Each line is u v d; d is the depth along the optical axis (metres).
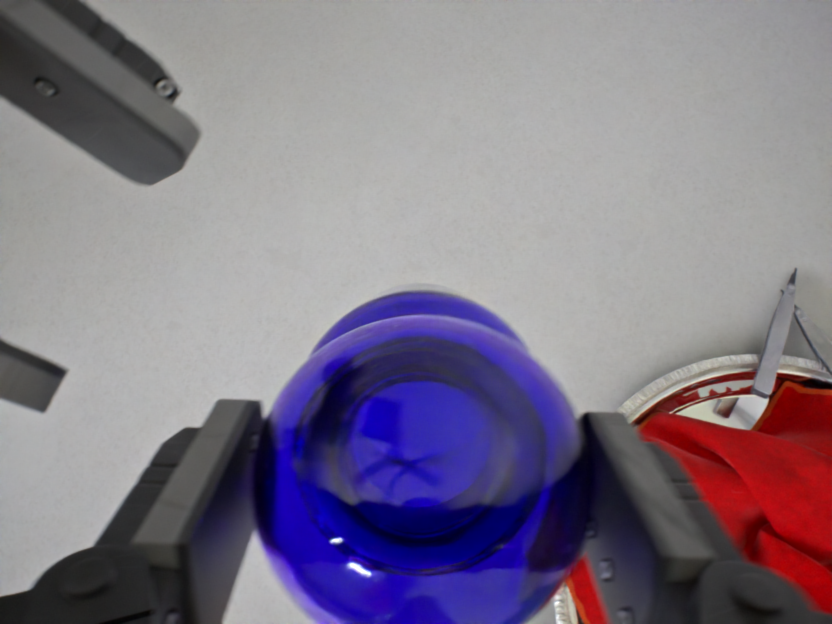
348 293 0.470
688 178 0.493
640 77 0.535
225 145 0.530
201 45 0.578
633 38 0.553
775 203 0.480
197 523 0.073
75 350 0.463
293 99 0.546
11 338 0.470
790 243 0.466
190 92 0.556
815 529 0.330
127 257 0.492
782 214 0.476
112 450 0.432
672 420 0.393
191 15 0.594
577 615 0.359
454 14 0.575
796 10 0.557
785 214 0.476
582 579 0.363
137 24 0.594
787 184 0.486
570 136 0.514
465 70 0.548
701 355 0.436
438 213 0.492
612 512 0.089
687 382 0.410
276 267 0.481
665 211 0.482
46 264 0.494
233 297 0.473
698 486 0.344
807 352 0.433
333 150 0.522
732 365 0.411
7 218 0.514
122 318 0.472
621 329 0.447
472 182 0.502
